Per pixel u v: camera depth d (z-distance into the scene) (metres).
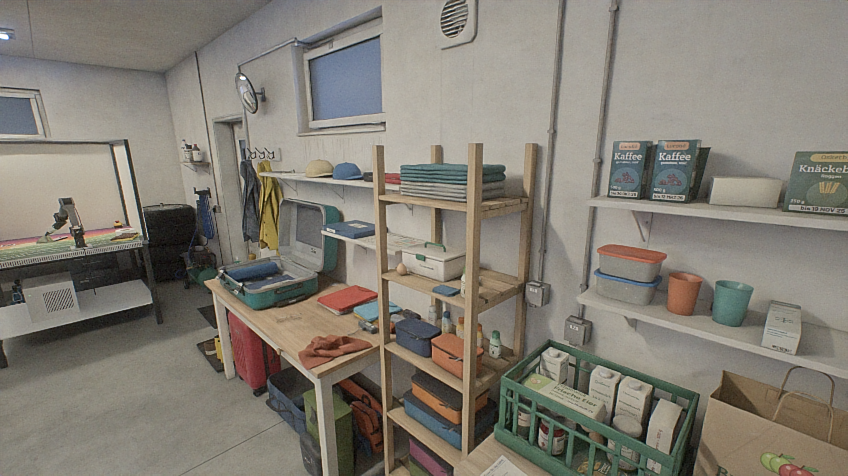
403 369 2.277
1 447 2.193
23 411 2.493
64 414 2.459
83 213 3.929
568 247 1.378
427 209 1.874
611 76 1.175
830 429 0.775
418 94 1.777
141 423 2.367
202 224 4.749
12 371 2.949
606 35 1.164
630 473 1.071
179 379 2.815
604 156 1.232
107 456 2.116
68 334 3.531
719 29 0.976
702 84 1.020
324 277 2.694
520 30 1.360
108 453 2.137
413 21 1.717
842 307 0.909
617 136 1.194
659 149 0.974
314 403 1.928
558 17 1.239
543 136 1.370
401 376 2.306
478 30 1.484
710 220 1.061
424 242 1.727
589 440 0.981
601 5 1.160
